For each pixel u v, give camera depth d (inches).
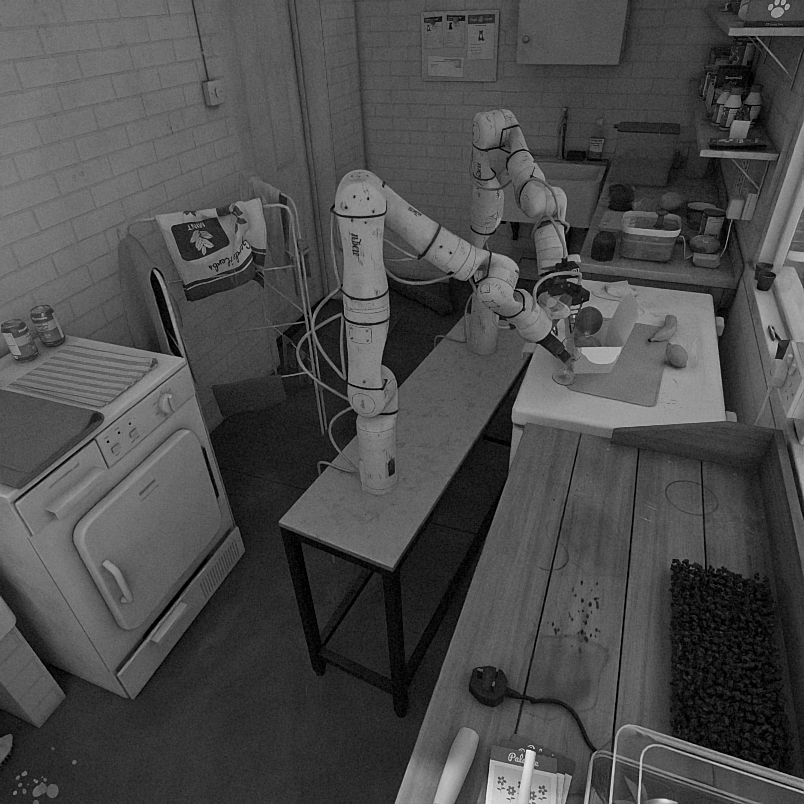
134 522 60.50
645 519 42.81
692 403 54.86
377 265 42.61
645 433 48.25
